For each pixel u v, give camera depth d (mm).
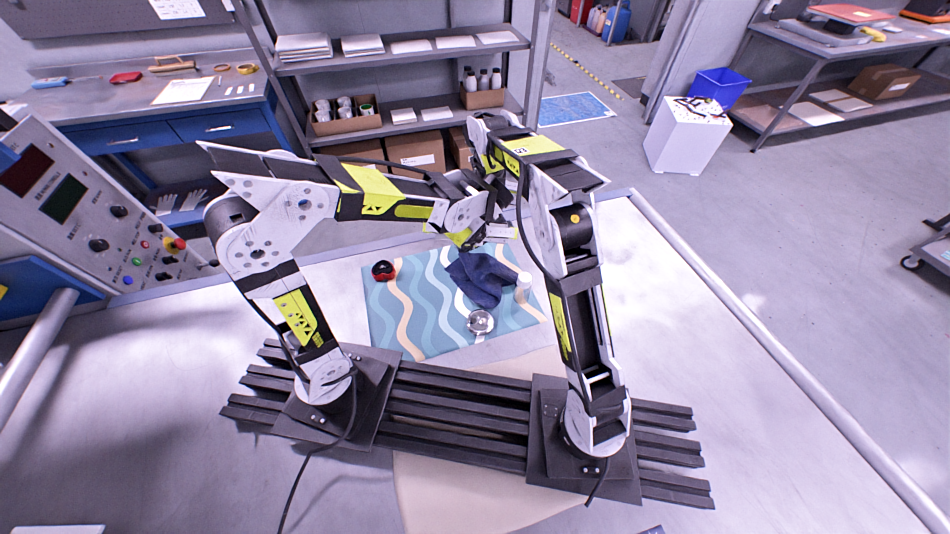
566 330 414
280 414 567
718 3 2439
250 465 558
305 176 295
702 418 608
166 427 595
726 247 2150
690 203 2429
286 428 553
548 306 761
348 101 2044
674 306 762
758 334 724
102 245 761
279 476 548
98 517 513
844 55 2241
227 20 1728
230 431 592
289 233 292
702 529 507
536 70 2419
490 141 464
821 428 598
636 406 585
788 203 2433
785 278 1990
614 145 2928
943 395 1553
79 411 612
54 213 689
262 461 562
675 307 761
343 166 336
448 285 797
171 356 681
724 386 646
